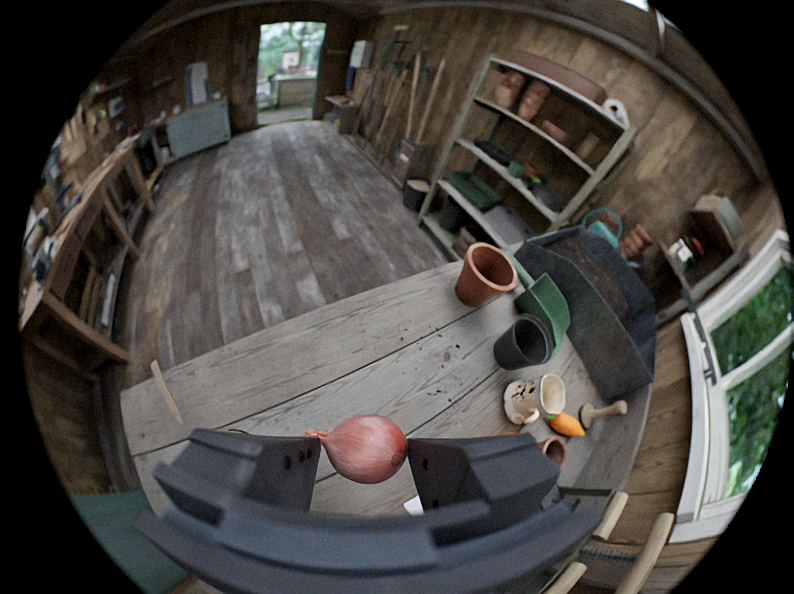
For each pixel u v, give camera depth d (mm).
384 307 393
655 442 199
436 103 1520
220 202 1484
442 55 1136
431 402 330
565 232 708
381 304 394
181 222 1260
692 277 402
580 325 452
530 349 398
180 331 918
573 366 451
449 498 57
